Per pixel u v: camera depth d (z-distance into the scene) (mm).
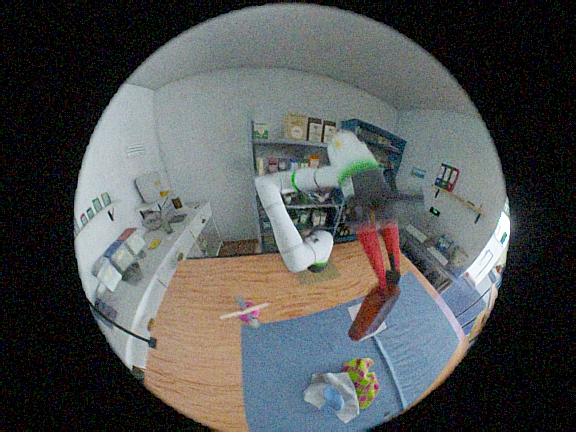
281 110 1121
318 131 1058
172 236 856
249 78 823
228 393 184
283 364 318
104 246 324
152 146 821
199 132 1036
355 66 613
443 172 785
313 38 354
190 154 1142
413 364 203
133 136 506
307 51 527
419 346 264
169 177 1196
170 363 197
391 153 1592
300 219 1658
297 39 380
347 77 844
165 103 666
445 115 533
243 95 931
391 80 612
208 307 479
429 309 406
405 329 366
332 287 630
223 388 197
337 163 248
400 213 1675
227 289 583
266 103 1042
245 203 1715
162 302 420
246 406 152
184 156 1129
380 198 137
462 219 691
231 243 2069
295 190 645
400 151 1414
